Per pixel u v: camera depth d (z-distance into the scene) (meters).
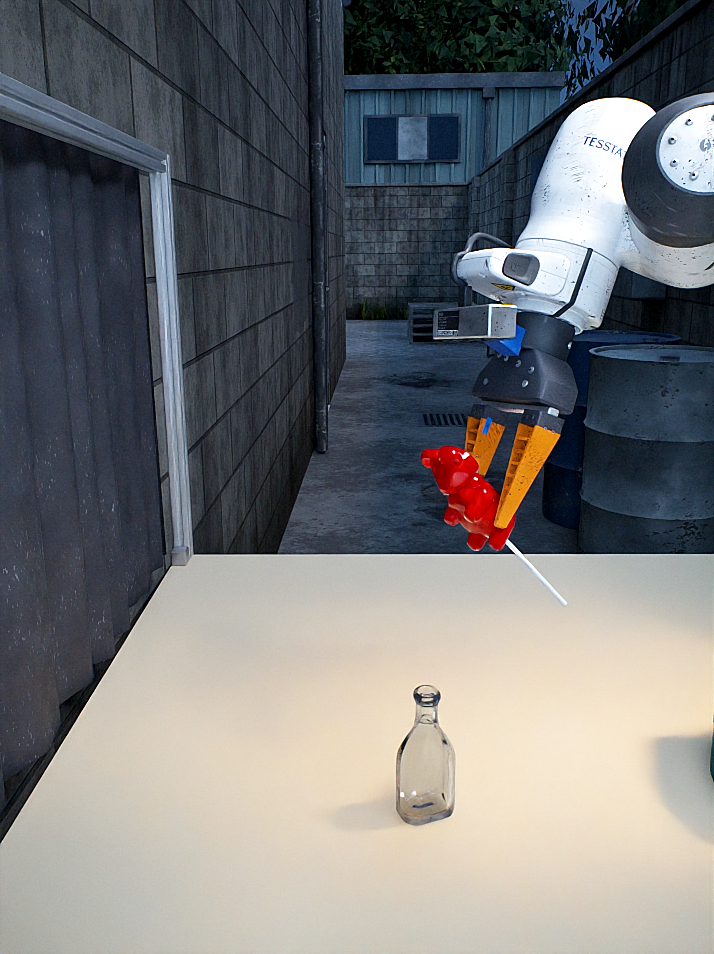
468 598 1.339
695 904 0.711
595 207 0.657
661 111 0.579
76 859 0.770
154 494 1.445
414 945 0.671
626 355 3.274
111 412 1.231
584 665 1.120
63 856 0.774
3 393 0.832
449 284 15.498
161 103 1.716
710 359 3.138
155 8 1.669
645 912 0.703
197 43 2.045
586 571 1.447
